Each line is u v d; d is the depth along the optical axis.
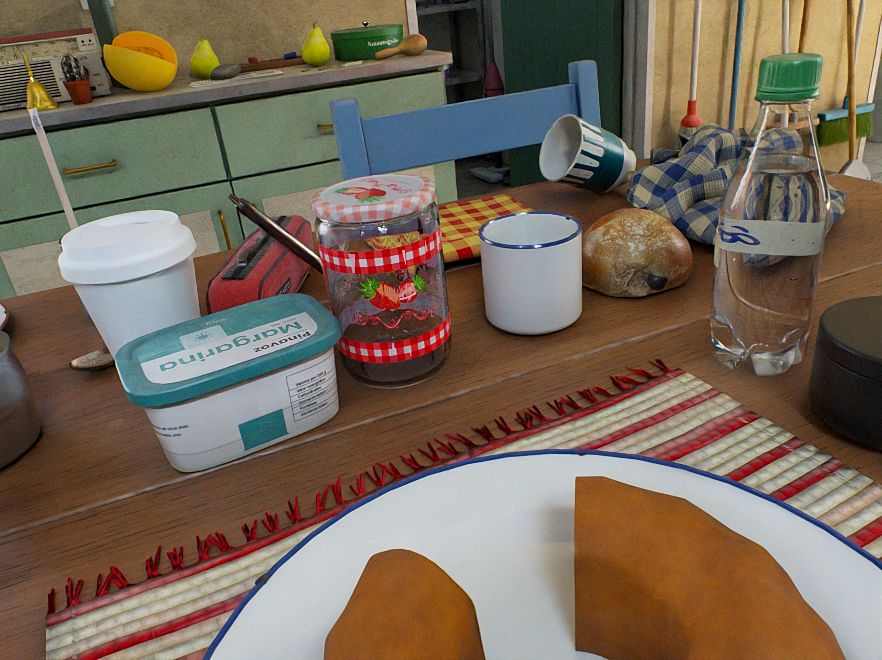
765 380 0.461
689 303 0.572
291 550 0.332
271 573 0.321
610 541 0.265
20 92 1.514
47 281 1.551
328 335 0.439
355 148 0.910
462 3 3.774
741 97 2.590
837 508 0.348
